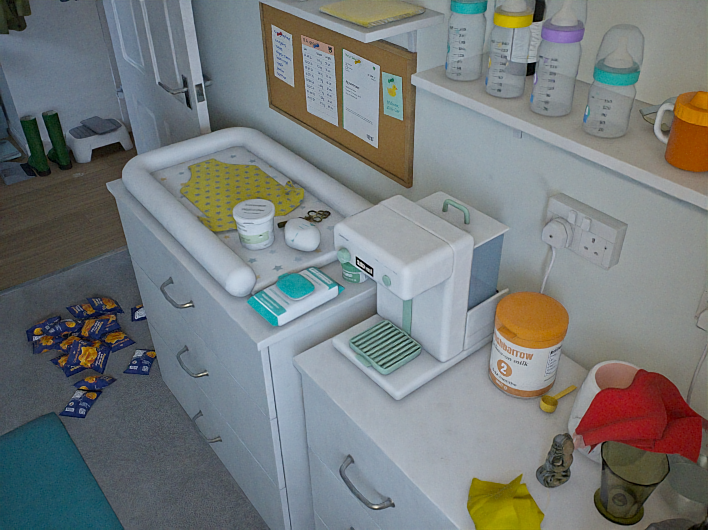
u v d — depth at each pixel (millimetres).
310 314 1455
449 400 1284
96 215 3517
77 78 4026
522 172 1315
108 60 4087
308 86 1818
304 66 1798
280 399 1531
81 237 3348
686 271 1099
